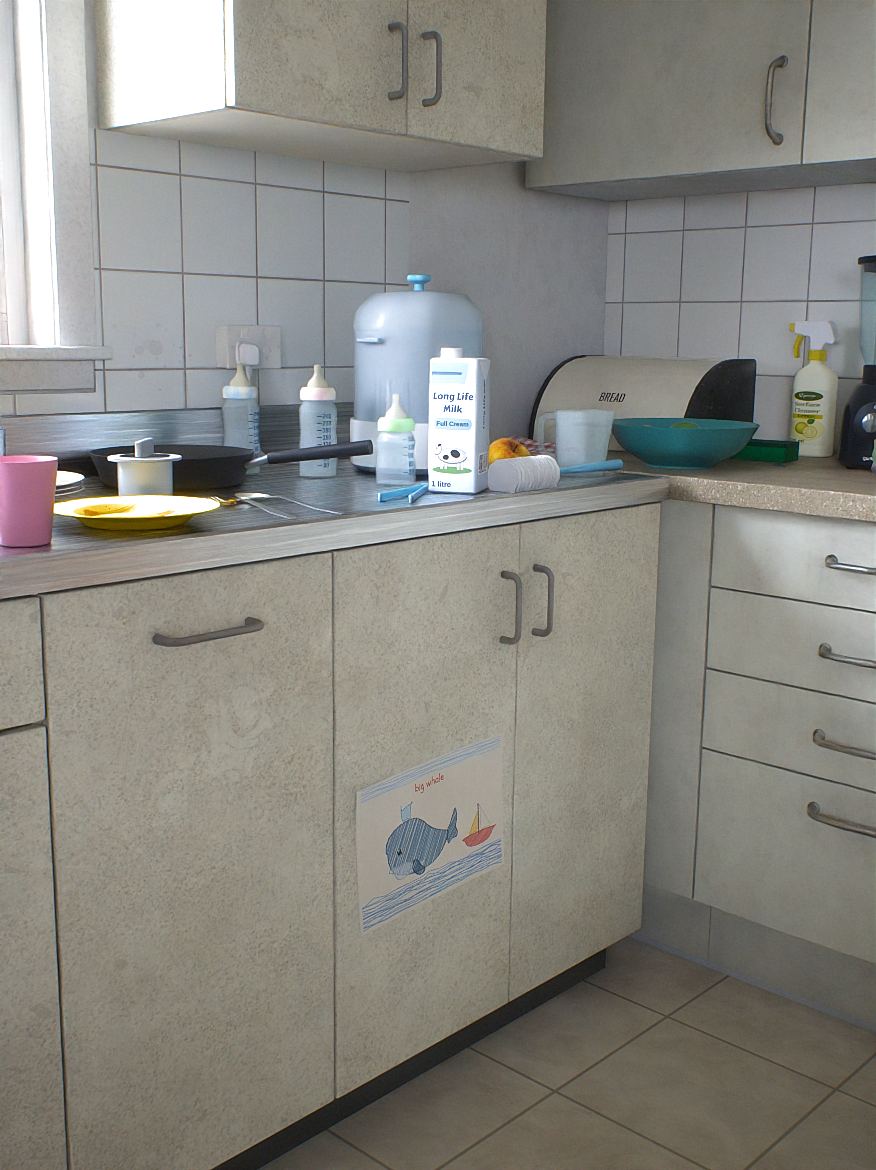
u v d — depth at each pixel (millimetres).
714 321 2728
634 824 2197
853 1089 1966
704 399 2476
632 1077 1990
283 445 2261
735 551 2115
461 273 2558
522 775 1946
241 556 1475
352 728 1665
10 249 1936
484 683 1849
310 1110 1709
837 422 2569
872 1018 2129
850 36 2132
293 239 2226
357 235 2332
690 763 2231
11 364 1877
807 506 1973
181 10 1763
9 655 1293
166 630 1429
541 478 1906
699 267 2735
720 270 2702
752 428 2207
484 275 2608
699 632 2183
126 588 1383
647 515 2093
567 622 1974
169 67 1798
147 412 2047
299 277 2248
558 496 1892
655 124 2405
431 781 1792
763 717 2120
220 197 2104
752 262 2650
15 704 1305
